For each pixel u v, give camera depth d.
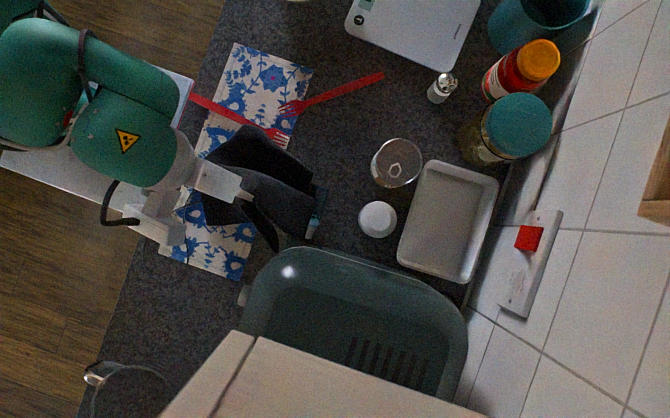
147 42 1.752
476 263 0.774
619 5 0.642
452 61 0.824
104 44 0.454
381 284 0.544
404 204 0.836
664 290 0.385
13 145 0.471
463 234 0.832
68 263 1.732
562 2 0.776
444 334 0.523
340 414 0.247
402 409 0.286
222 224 0.828
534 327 0.568
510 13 0.739
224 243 0.834
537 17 0.838
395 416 0.271
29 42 0.429
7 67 0.425
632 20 0.593
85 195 0.957
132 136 0.453
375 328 0.523
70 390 1.721
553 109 0.743
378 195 0.837
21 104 0.431
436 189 0.834
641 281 0.415
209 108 0.833
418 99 0.841
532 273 0.598
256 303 0.533
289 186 0.784
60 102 0.453
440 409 0.311
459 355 0.529
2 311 1.728
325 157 0.839
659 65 0.502
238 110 0.839
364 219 0.776
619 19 0.628
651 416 0.354
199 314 0.832
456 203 0.833
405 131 0.840
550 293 0.559
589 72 0.662
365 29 0.826
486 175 0.778
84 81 0.452
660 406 0.349
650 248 0.418
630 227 0.455
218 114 0.839
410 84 0.842
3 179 1.740
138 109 0.455
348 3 0.845
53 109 0.449
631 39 0.579
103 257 1.733
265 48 0.843
